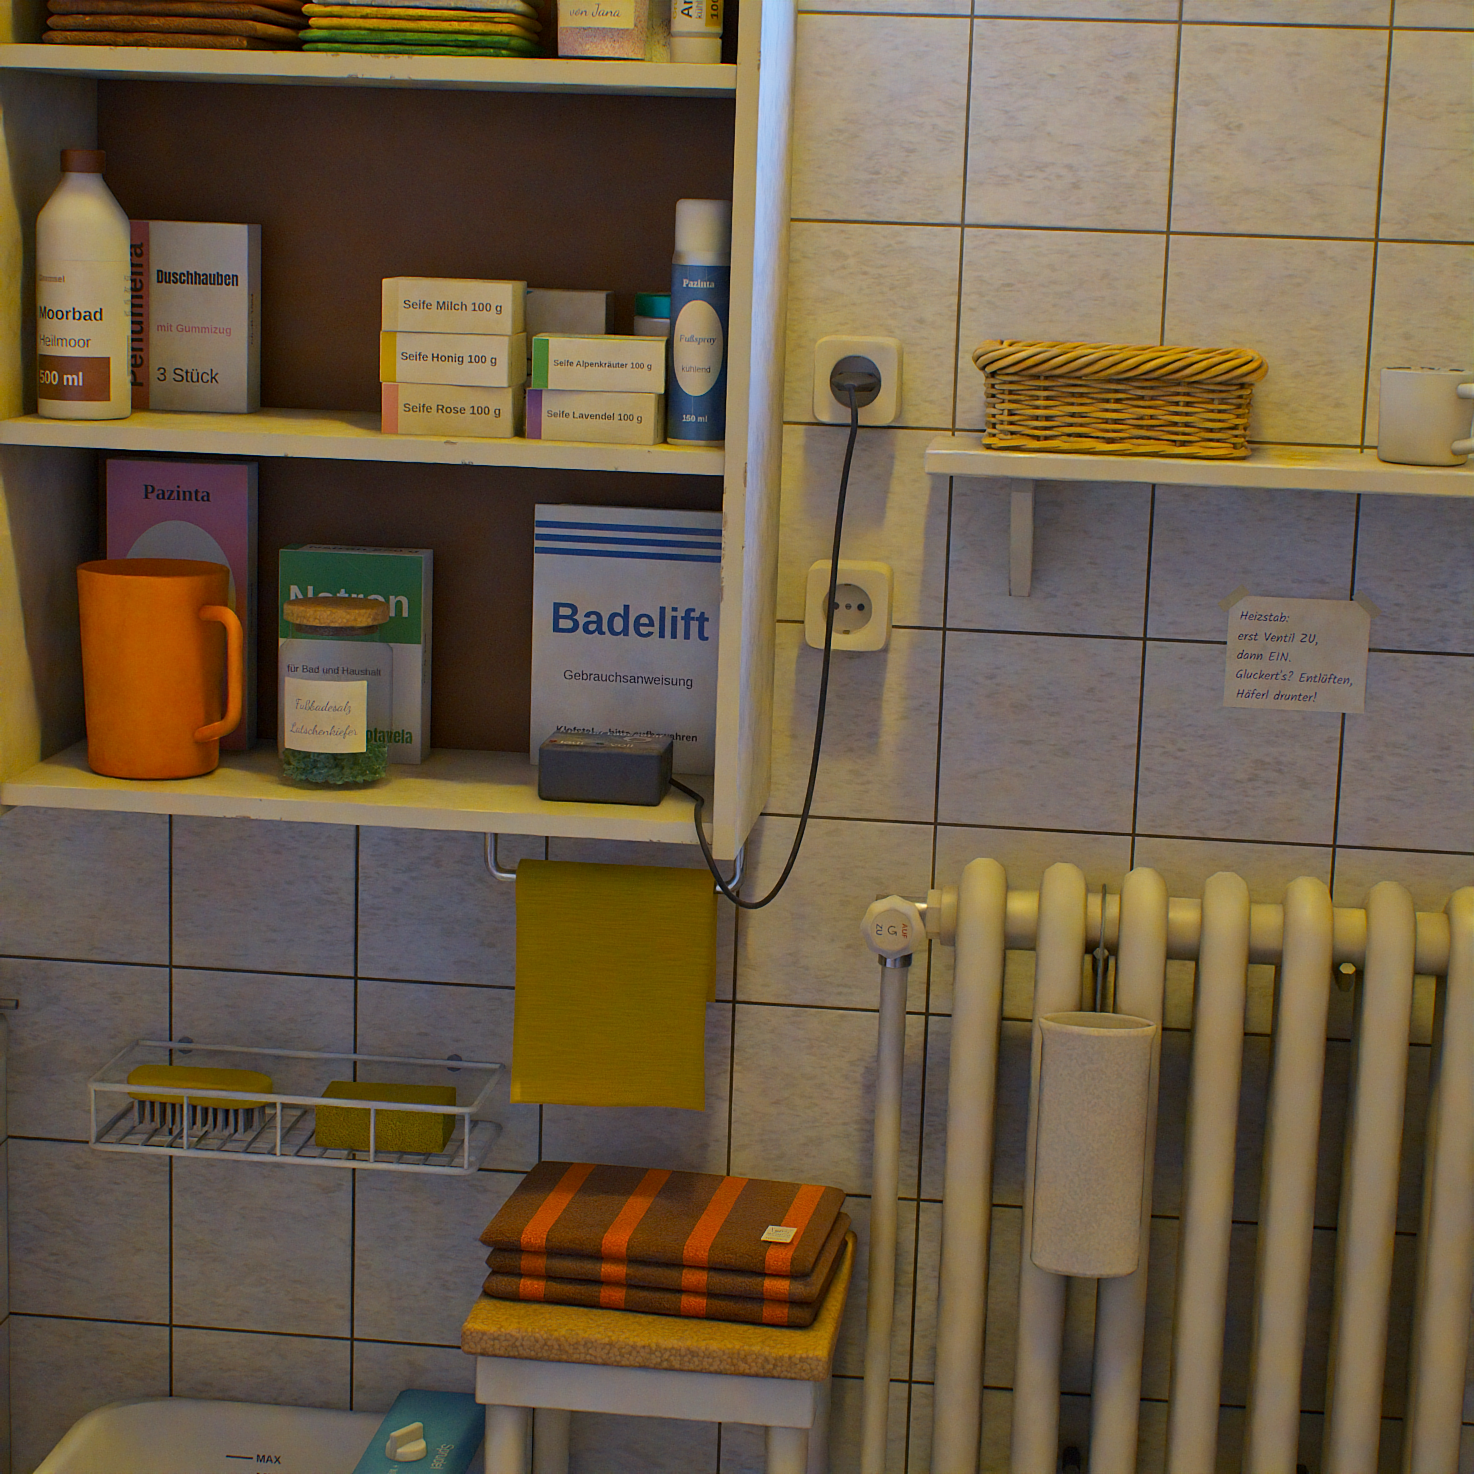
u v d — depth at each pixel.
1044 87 2.255
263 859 2.431
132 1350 2.518
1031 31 2.249
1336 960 2.257
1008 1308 2.424
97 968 2.463
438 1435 2.385
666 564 2.293
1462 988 2.221
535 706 2.327
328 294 2.339
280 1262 2.489
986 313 2.289
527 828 2.162
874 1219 2.345
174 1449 2.495
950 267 2.286
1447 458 2.171
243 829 2.428
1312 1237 2.385
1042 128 2.261
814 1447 2.406
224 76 2.157
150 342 2.288
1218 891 2.251
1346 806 2.323
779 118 2.179
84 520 2.356
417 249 2.325
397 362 2.150
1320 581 2.295
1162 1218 2.398
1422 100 2.226
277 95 2.317
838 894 2.381
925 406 2.307
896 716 2.351
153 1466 2.497
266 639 2.393
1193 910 2.268
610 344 2.128
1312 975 2.230
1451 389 2.161
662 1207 2.282
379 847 2.418
